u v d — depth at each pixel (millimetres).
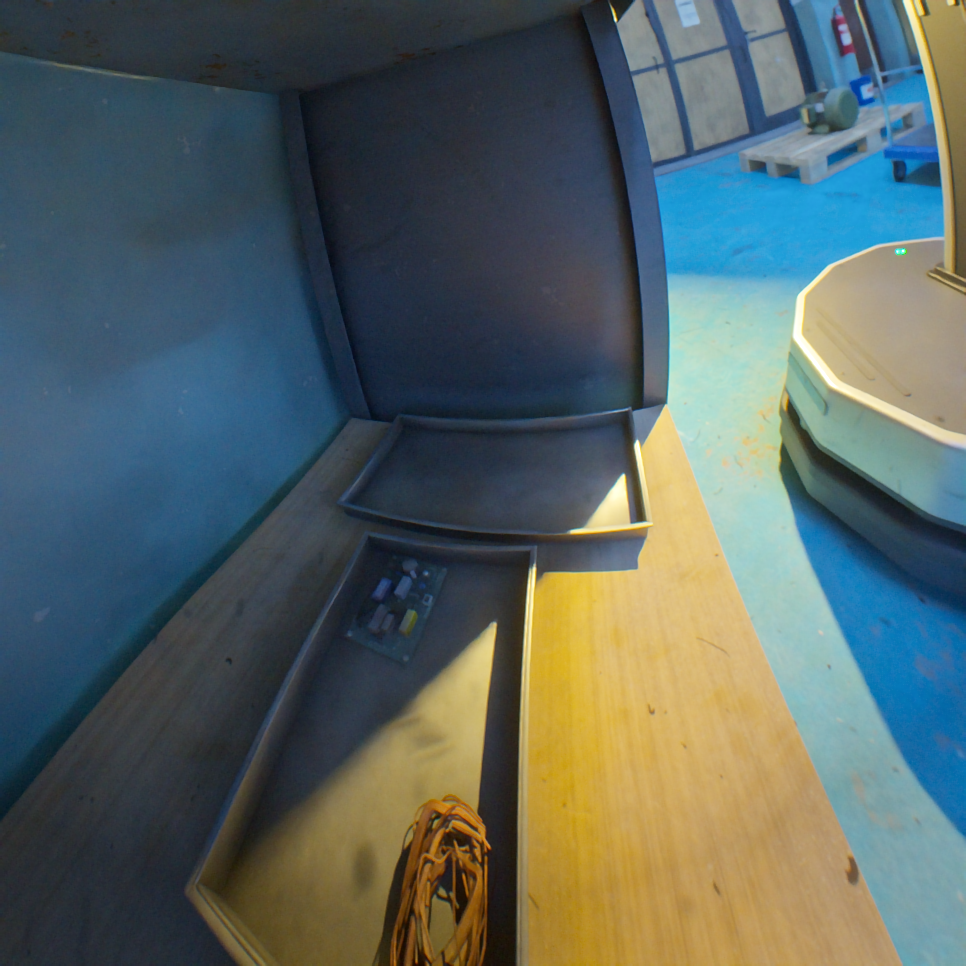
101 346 250
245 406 388
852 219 637
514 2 432
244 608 114
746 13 2696
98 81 353
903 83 1443
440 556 193
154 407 268
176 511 199
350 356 553
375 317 593
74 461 146
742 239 1015
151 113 424
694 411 412
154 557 134
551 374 473
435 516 267
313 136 674
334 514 282
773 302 583
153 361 301
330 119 664
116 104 373
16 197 222
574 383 456
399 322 576
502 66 565
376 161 624
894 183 597
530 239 520
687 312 773
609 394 430
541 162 529
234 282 474
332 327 571
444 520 258
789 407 228
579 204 500
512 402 486
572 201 505
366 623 111
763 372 394
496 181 550
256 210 571
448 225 568
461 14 442
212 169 506
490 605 122
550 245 508
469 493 302
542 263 508
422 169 594
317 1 329
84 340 235
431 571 176
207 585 132
